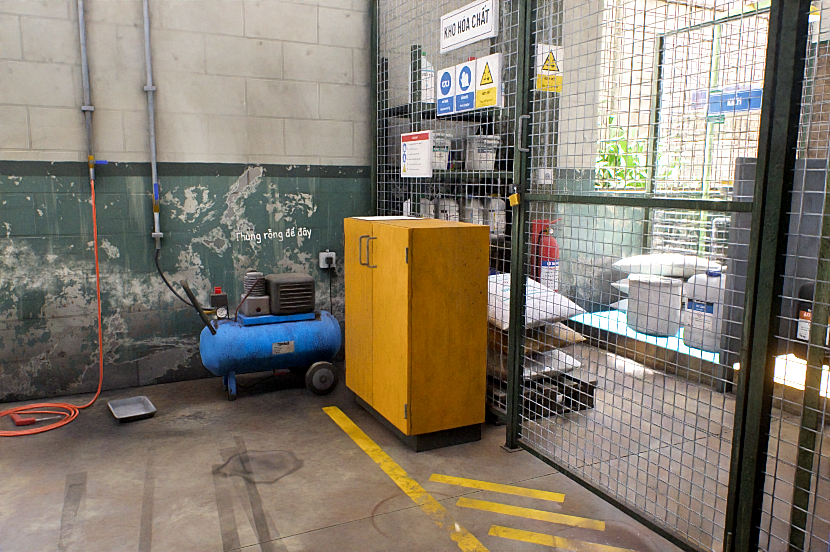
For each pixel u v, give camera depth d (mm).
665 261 4077
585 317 4433
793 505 1562
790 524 1568
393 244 2552
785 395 3082
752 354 1614
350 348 3070
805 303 3344
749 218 3254
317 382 3239
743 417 1651
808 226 3470
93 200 3002
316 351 3297
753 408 1620
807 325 3338
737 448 1668
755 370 1609
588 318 4393
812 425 1559
